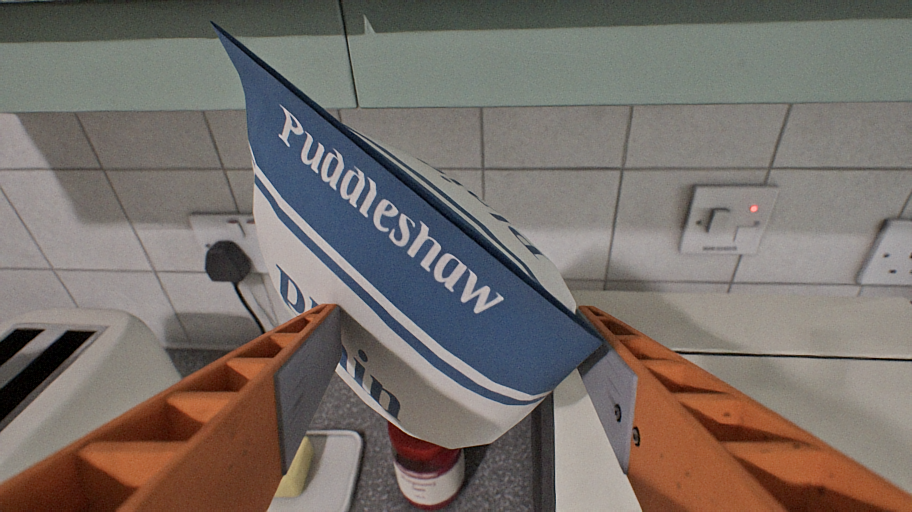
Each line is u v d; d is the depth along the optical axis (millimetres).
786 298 485
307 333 113
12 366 436
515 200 541
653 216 538
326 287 140
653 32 174
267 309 668
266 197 145
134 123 527
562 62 182
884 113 457
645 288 594
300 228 137
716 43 174
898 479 357
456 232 96
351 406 619
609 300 493
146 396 488
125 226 608
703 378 92
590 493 371
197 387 88
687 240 541
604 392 112
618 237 557
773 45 173
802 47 172
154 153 546
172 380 531
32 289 685
